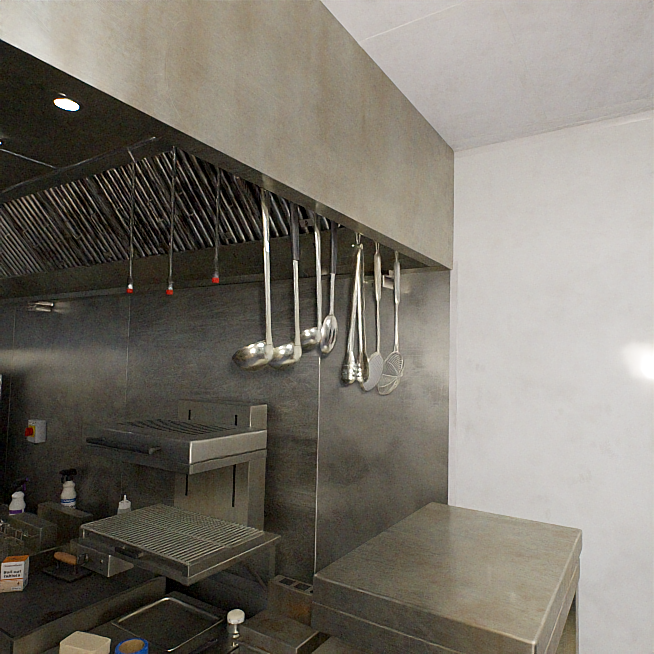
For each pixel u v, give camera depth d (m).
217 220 1.446
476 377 1.619
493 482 1.570
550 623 0.874
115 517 1.960
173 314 2.435
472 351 1.631
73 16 0.569
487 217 1.631
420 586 0.948
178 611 1.918
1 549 2.455
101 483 2.666
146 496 2.461
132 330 2.602
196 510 2.056
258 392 2.111
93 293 2.671
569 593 1.084
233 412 1.977
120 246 2.343
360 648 1.518
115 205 2.184
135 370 2.568
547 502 1.482
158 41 0.669
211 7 0.751
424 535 1.230
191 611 1.913
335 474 1.882
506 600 0.900
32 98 1.551
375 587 0.939
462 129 1.544
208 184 1.869
